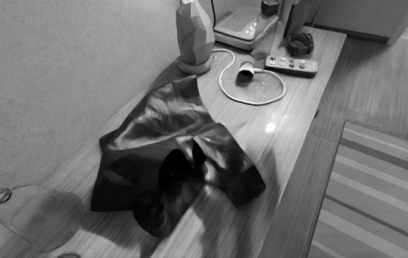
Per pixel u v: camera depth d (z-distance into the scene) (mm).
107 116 486
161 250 305
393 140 1271
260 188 315
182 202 337
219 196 348
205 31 474
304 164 1226
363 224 1004
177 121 433
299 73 513
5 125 317
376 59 1760
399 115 1387
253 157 388
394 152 1222
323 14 1995
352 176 1154
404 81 1576
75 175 393
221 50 607
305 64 518
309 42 556
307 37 564
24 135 346
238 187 307
